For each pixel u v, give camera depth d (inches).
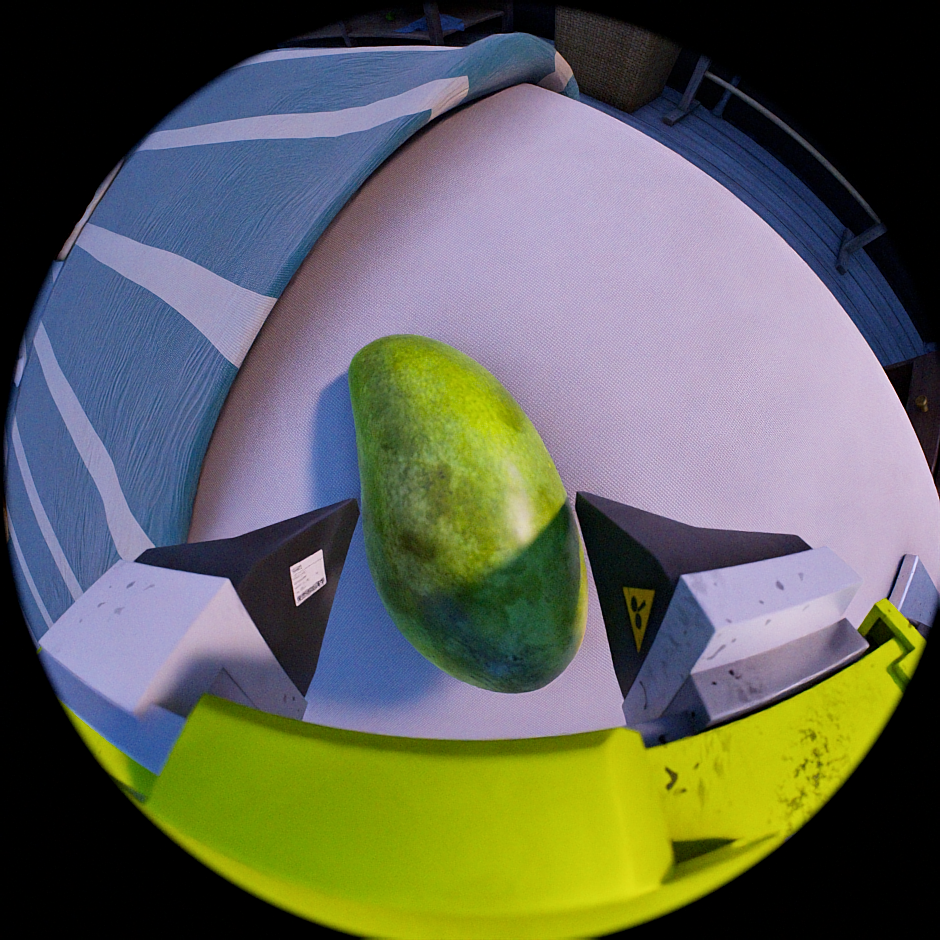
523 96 5.61
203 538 6.24
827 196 23.12
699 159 25.65
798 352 5.28
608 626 2.87
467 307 5.79
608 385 5.63
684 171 5.37
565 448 5.70
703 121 25.24
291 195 5.70
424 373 4.14
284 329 6.05
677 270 5.48
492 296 5.75
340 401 5.96
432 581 3.54
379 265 5.90
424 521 3.62
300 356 6.02
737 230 5.32
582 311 5.64
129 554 5.60
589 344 5.65
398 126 4.42
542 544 3.60
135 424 6.06
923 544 4.80
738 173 25.23
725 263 5.38
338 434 5.97
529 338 5.72
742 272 5.35
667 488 5.57
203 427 5.07
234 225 5.98
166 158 6.42
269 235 5.63
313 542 3.00
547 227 5.66
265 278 5.11
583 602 3.89
